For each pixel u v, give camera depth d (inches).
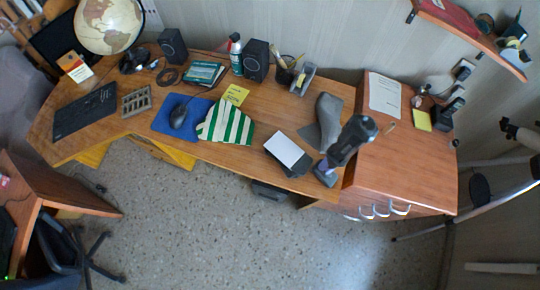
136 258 45.20
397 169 24.17
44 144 29.42
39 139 30.05
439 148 24.97
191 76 31.83
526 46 11.54
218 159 26.88
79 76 34.61
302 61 37.24
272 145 25.75
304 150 26.90
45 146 29.20
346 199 33.16
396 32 23.81
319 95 30.60
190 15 35.06
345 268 42.71
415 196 22.36
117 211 49.76
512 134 18.48
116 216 47.10
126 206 51.50
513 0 9.14
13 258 18.09
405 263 41.13
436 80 26.87
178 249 46.55
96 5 20.95
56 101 34.16
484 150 32.93
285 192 36.31
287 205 50.66
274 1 27.56
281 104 30.12
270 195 43.56
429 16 14.06
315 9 26.41
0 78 38.62
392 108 28.17
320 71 37.78
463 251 33.52
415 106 27.80
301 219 48.93
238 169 26.19
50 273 20.50
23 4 27.89
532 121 18.18
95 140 29.07
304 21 29.09
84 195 44.82
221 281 43.00
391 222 46.50
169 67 34.85
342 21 26.43
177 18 36.61
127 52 33.36
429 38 21.65
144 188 53.76
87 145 28.74
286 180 25.31
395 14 21.52
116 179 55.09
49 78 73.00
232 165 26.45
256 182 37.35
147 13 37.00
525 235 16.66
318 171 24.00
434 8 13.75
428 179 23.14
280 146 25.61
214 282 42.90
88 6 20.58
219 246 46.85
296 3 26.63
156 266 44.47
